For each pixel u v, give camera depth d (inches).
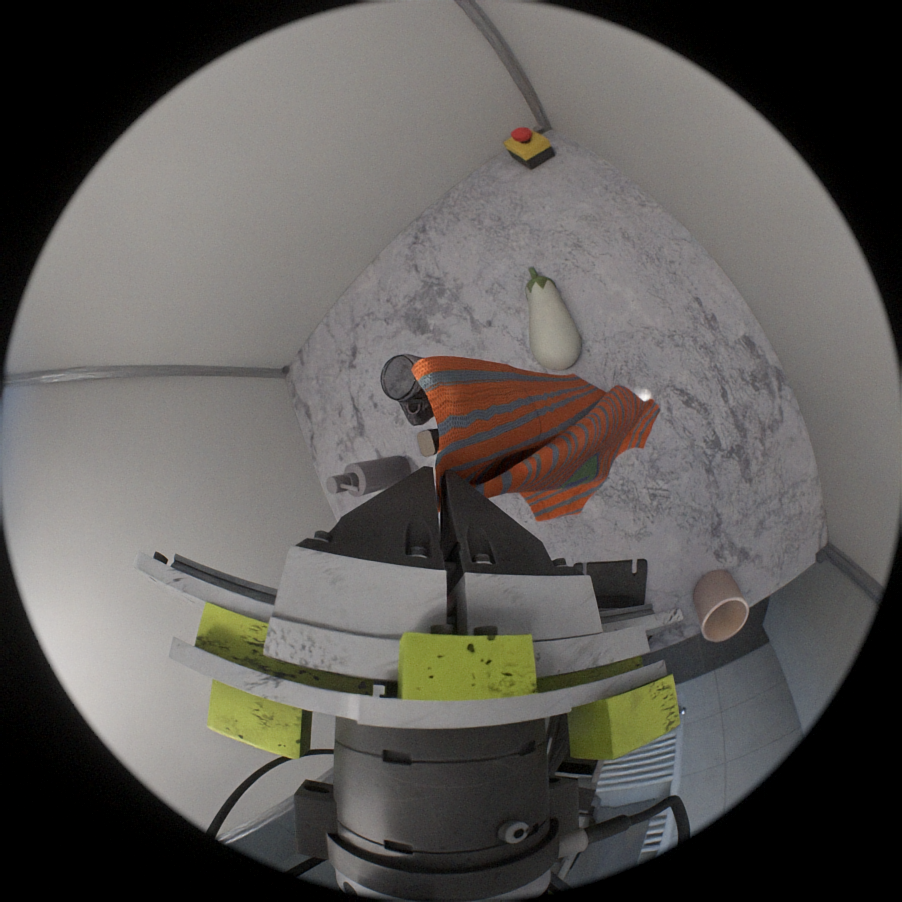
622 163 11.75
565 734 7.52
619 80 4.41
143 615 10.62
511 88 10.11
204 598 2.26
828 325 4.37
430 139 13.97
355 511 3.70
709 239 10.23
